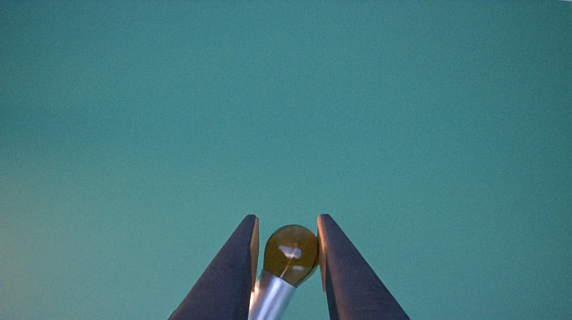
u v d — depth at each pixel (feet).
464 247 0.922
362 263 0.425
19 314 0.913
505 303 0.858
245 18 1.347
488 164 1.022
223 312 0.344
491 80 1.153
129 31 1.353
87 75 1.265
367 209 0.983
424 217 0.964
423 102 1.130
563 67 1.159
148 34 1.339
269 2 1.379
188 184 1.050
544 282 0.874
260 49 1.272
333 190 1.014
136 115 1.174
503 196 0.977
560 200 0.963
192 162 1.082
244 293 0.408
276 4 1.372
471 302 0.863
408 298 0.876
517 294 0.865
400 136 1.080
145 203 1.031
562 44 1.202
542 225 0.936
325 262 0.481
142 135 1.137
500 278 0.884
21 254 0.984
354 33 1.280
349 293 0.370
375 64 1.211
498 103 1.112
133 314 0.896
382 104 1.136
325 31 1.293
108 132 1.150
